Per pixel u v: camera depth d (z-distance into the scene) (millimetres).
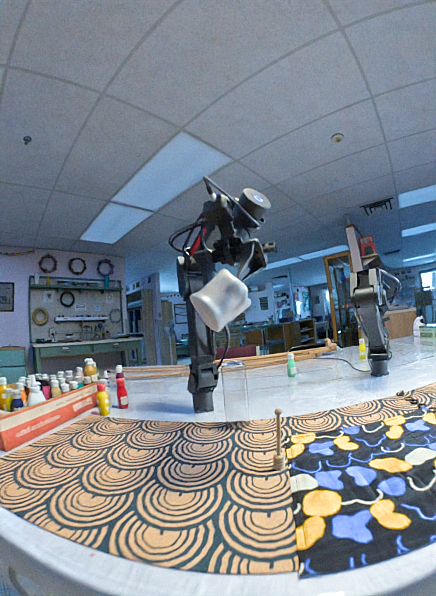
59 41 579
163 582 122
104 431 516
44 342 2760
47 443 409
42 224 2441
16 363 2377
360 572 97
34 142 1212
